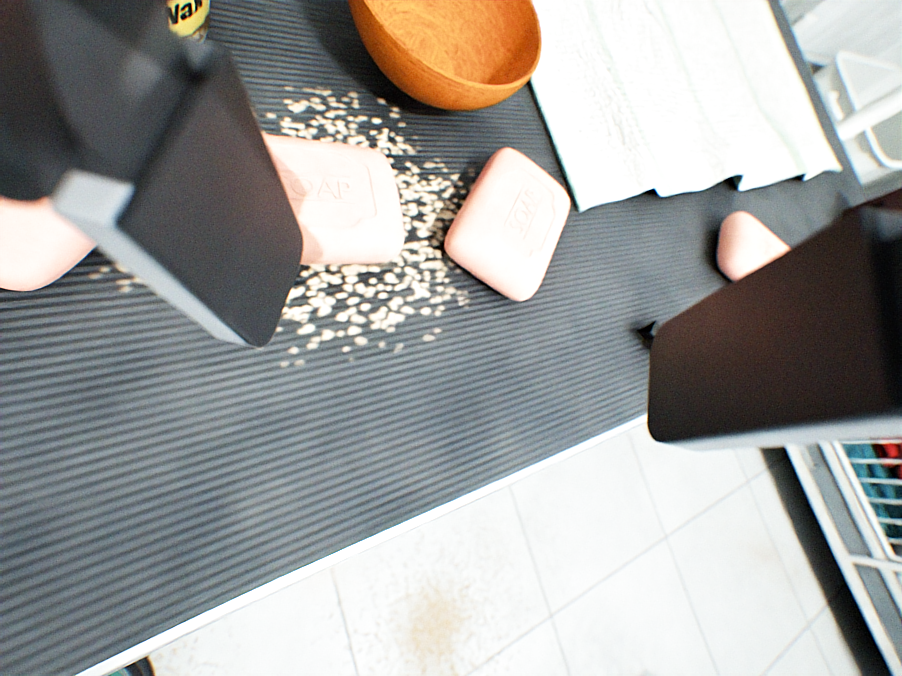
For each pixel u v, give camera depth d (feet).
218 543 0.555
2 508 0.483
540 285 0.909
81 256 0.540
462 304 0.812
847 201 1.716
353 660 2.351
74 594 0.489
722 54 1.544
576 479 3.295
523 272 0.782
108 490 0.522
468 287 0.828
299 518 0.602
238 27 0.758
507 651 2.727
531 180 0.854
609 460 3.483
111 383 0.550
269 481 0.598
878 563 3.640
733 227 1.187
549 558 3.023
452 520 2.790
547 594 2.946
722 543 3.791
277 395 0.631
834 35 3.854
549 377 0.857
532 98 1.057
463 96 0.748
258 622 2.212
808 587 4.115
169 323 0.594
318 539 0.605
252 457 0.596
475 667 2.618
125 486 0.530
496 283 0.794
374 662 2.392
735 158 1.284
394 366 0.721
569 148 1.041
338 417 0.660
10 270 0.480
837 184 1.717
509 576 2.861
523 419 0.805
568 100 1.092
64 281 0.557
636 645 3.147
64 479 0.509
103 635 0.491
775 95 1.651
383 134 0.832
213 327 0.198
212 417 0.588
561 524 3.136
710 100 1.426
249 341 0.209
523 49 0.872
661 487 3.653
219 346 0.614
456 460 0.726
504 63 0.899
